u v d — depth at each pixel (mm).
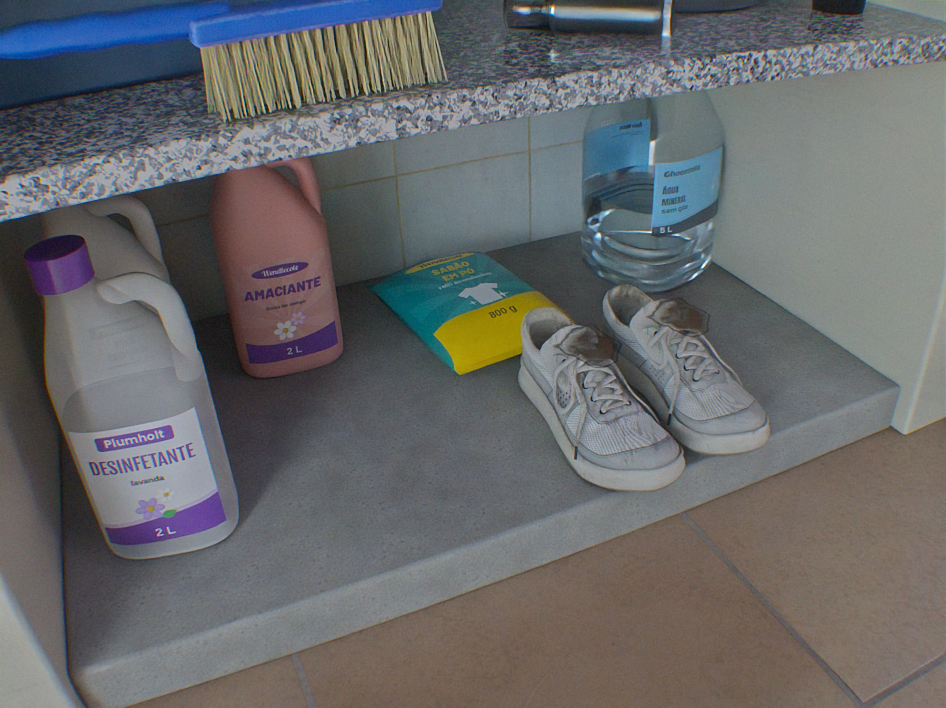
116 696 643
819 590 734
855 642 681
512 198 1207
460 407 901
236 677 684
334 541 737
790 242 1014
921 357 860
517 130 1156
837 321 971
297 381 956
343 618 704
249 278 886
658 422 817
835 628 696
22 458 683
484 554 737
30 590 587
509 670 683
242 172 842
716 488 834
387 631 723
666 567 772
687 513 831
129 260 789
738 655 681
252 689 673
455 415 889
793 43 616
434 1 518
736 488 849
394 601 719
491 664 689
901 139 811
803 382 911
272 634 680
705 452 797
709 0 715
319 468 823
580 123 1192
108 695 639
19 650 559
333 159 1068
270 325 921
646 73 563
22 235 948
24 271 919
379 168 1101
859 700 633
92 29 437
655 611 728
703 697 648
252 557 723
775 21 694
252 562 718
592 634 710
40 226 952
